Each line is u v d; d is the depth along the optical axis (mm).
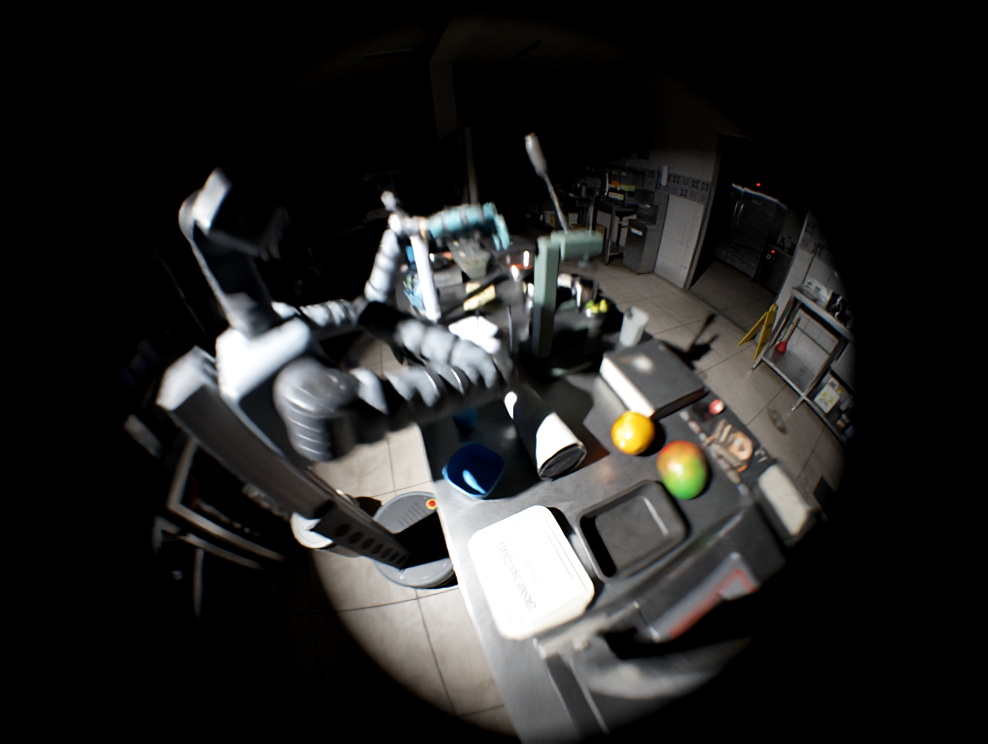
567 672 177
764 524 330
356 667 700
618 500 419
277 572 947
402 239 548
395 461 1522
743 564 205
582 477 491
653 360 616
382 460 1529
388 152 3855
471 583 368
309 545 843
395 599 964
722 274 3503
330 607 902
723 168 2916
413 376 338
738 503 382
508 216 6322
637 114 2219
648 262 3143
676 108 1685
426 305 888
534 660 267
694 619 213
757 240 2813
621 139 2718
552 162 4457
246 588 810
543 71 2684
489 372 403
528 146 386
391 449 1584
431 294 851
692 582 220
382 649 782
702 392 568
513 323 890
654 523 400
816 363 1385
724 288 3066
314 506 465
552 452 439
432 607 942
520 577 346
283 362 278
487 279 1169
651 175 2616
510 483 498
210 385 244
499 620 303
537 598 320
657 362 609
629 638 192
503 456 542
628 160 2828
